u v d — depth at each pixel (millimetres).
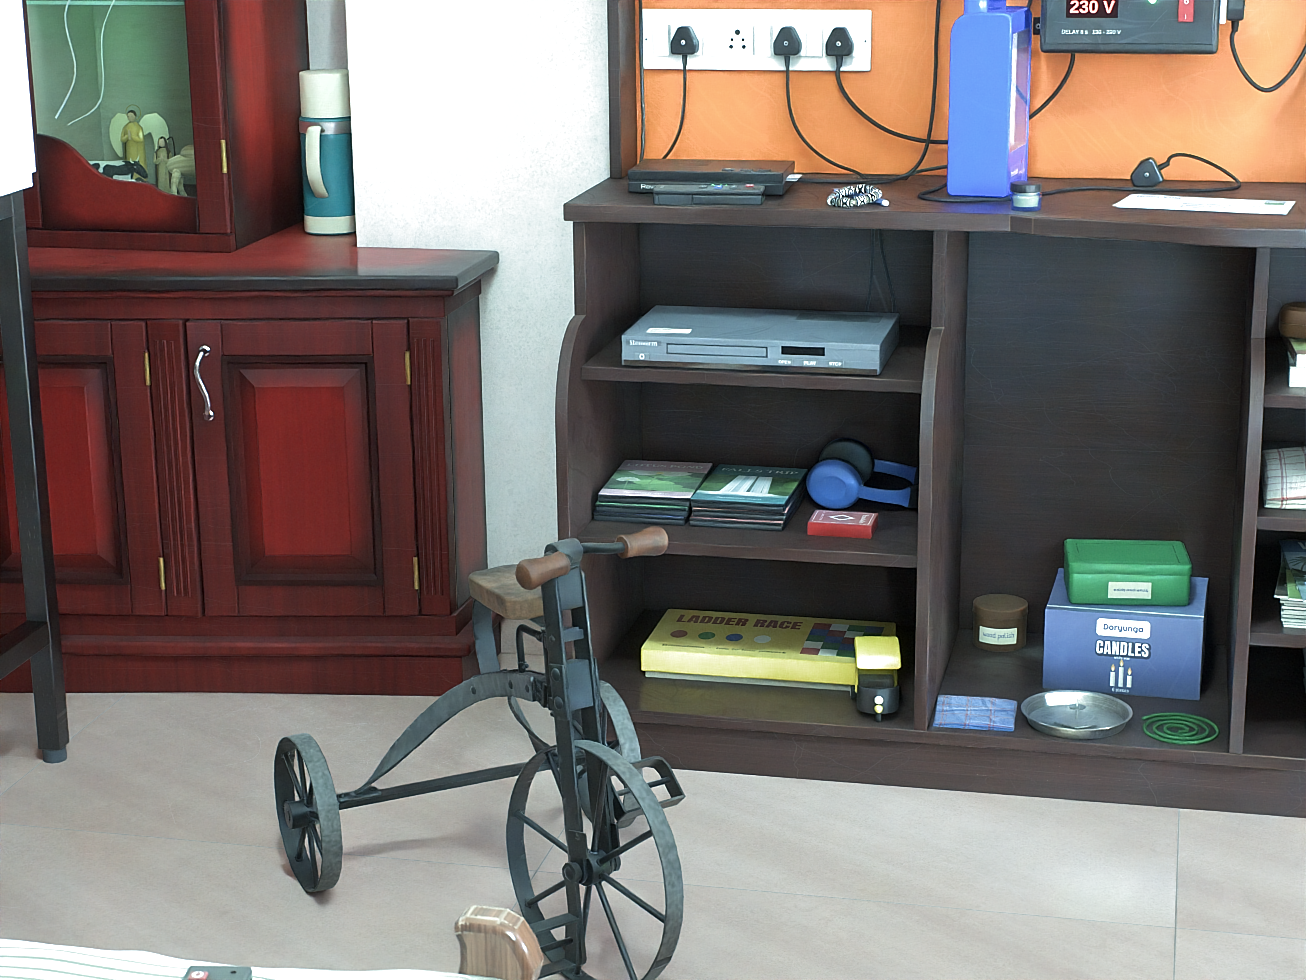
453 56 3563
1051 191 3245
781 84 3447
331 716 3536
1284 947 2772
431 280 3423
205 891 2955
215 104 3564
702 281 3561
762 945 2793
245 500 3556
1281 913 2859
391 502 3540
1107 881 2951
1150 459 3479
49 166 3655
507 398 3692
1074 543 3423
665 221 3194
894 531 3290
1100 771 3178
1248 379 3083
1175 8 3166
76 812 3199
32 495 3259
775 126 3466
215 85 3556
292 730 3483
